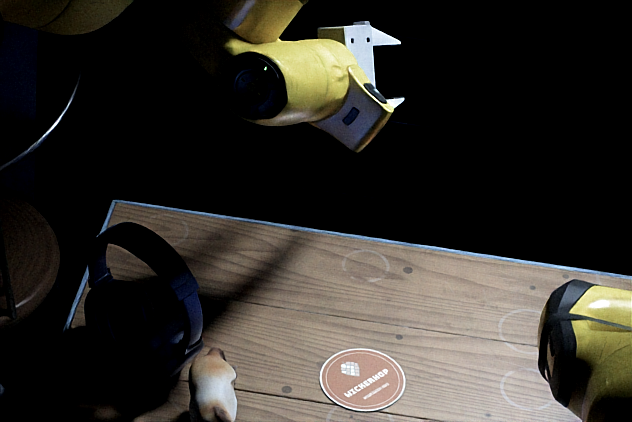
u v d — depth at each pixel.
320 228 3.745
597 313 1.584
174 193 3.808
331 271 2.104
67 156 3.682
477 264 2.128
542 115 3.539
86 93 3.331
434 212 3.756
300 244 2.139
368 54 1.926
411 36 3.469
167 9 3.519
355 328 2.031
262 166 3.751
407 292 2.083
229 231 2.150
